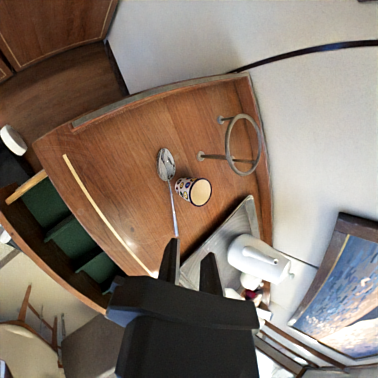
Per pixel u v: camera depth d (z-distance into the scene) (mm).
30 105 596
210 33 307
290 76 250
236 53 304
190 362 50
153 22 393
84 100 802
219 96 329
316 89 224
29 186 203
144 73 633
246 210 471
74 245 330
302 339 858
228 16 242
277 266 333
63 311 877
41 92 617
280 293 771
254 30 232
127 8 405
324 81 201
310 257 464
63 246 312
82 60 707
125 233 263
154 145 266
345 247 307
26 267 698
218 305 87
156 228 299
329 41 142
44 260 212
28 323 650
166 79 555
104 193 230
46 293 791
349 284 321
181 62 447
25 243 183
